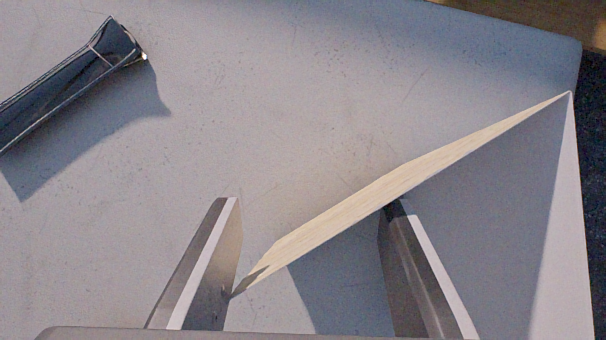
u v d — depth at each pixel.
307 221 0.276
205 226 0.099
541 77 0.288
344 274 0.269
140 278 0.273
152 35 0.303
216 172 0.284
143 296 0.271
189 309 0.072
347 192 0.278
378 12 0.301
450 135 0.283
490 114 0.285
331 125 0.287
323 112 0.289
